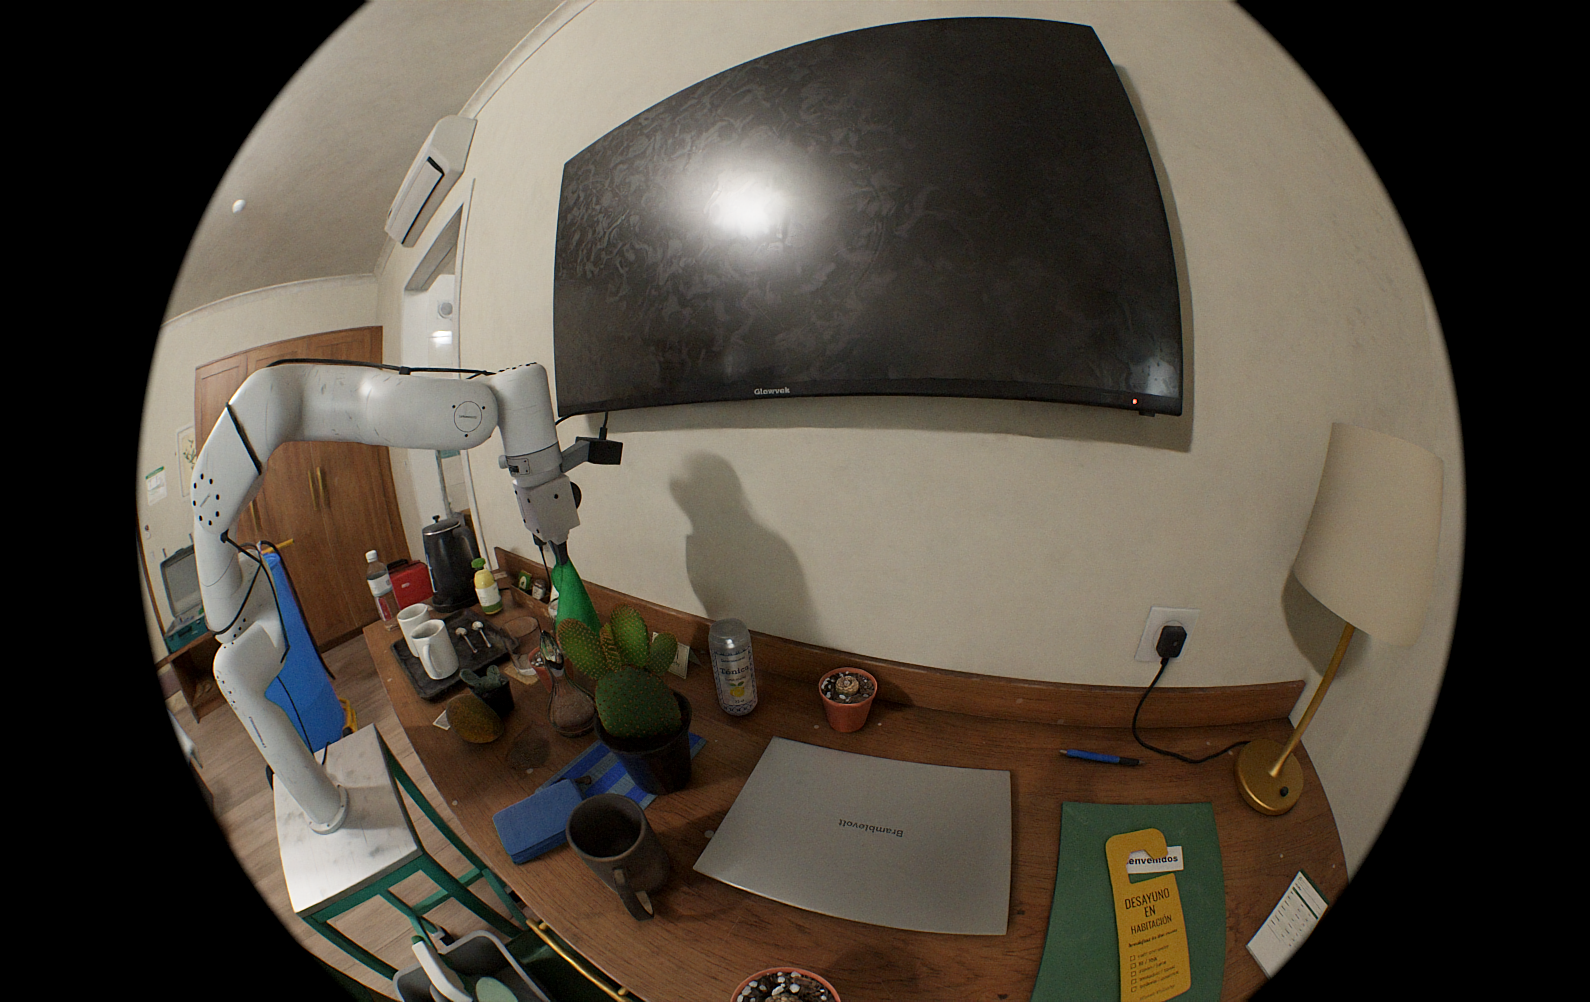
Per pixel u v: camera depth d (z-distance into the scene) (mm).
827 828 345
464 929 381
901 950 204
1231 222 206
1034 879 246
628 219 488
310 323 1185
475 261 819
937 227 340
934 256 351
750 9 340
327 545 1369
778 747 468
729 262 445
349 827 178
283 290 815
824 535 560
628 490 706
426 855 237
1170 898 141
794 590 605
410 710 428
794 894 267
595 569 821
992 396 369
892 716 533
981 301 346
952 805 355
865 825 345
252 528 771
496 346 824
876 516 521
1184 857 178
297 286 935
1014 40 205
